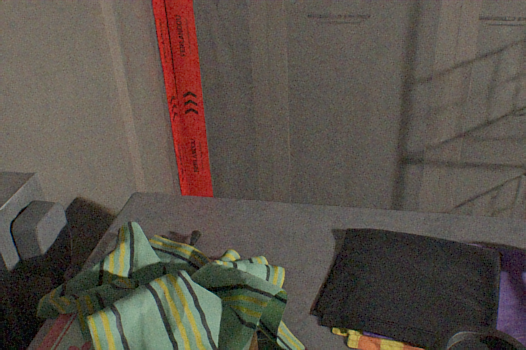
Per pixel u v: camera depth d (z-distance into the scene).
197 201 0.760
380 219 0.704
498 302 0.557
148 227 0.716
